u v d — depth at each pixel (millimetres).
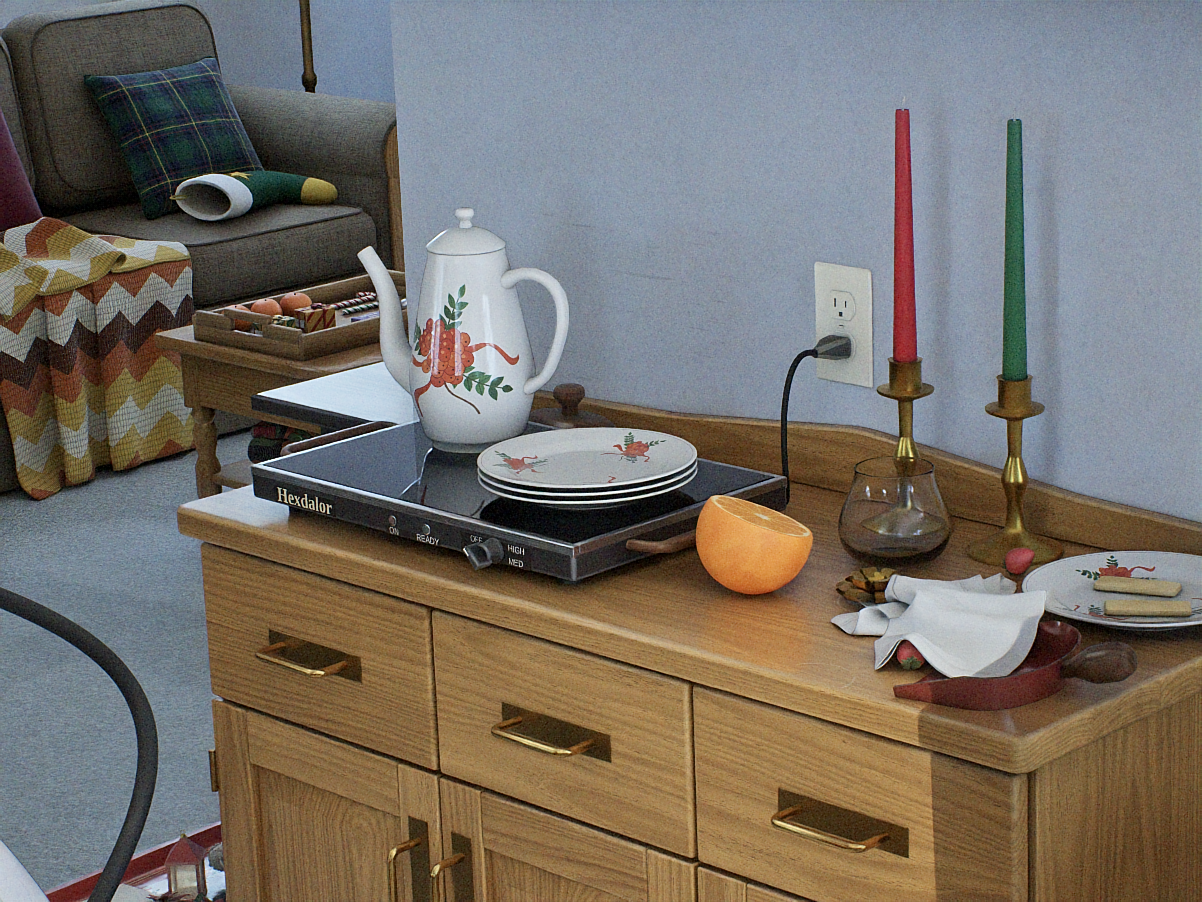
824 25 2754
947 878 2284
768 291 2876
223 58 7383
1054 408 2660
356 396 3699
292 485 2805
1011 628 2374
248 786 2918
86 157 6649
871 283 2777
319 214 6593
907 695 2276
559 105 3025
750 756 2409
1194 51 2476
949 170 2686
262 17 7451
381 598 2707
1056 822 2252
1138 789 2327
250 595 2848
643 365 3020
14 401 6005
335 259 6578
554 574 2569
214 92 6748
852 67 2741
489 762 2647
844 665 2357
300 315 5437
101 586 5455
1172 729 2349
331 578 2760
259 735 2887
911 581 2449
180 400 6307
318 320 5444
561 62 3010
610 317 3039
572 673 2542
